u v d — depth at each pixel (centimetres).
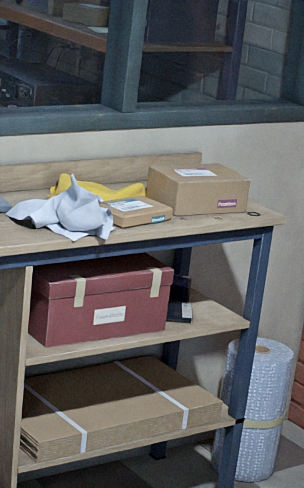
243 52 407.5
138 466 365.3
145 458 370.8
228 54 402.2
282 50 391.1
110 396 327.9
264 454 360.3
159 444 368.8
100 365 346.8
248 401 353.6
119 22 322.7
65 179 311.7
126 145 330.9
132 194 314.7
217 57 419.8
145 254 317.2
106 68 329.9
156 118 332.8
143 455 372.5
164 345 360.5
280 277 382.6
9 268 275.8
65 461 304.3
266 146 361.0
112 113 324.0
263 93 401.8
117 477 357.3
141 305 306.6
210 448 381.7
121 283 300.4
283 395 356.9
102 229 283.5
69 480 352.2
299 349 399.3
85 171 323.6
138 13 318.0
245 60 407.1
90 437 307.8
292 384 402.9
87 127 320.5
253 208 321.9
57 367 342.2
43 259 280.3
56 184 319.5
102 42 387.2
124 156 331.7
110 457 365.5
